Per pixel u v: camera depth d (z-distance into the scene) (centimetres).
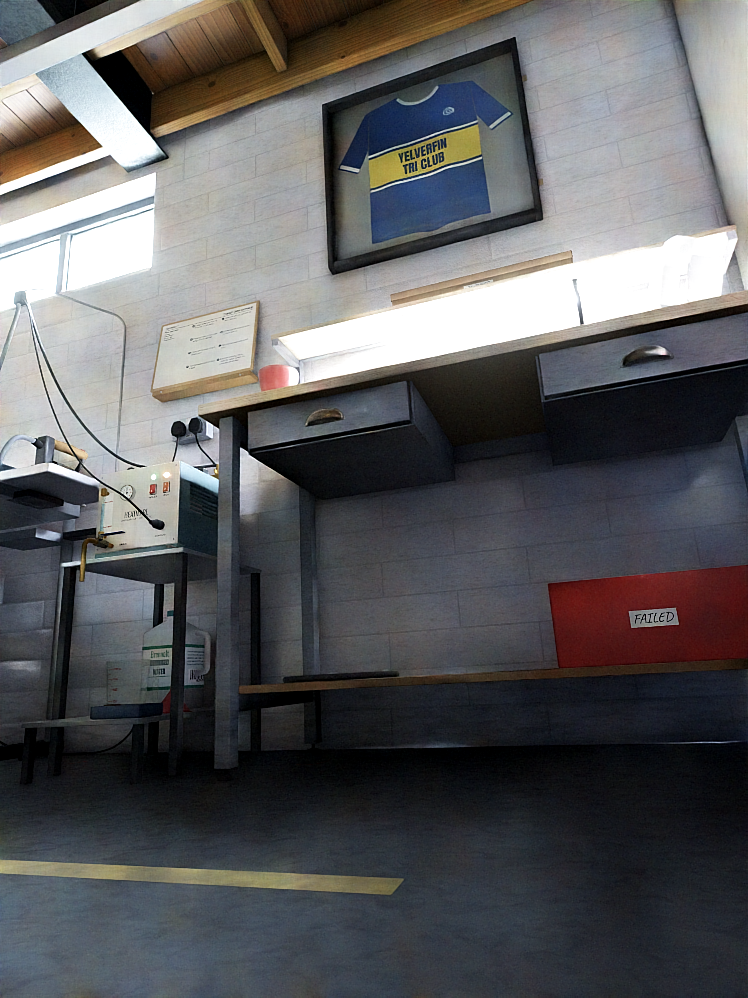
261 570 203.5
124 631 221.7
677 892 57.1
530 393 156.9
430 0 231.6
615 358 130.6
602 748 156.6
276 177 251.5
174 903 61.5
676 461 175.8
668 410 143.3
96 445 247.5
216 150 266.4
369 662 190.3
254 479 219.7
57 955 50.8
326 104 246.2
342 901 59.5
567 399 134.4
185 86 264.4
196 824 96.0
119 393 250.3
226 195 258.0
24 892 67.5
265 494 216.7
